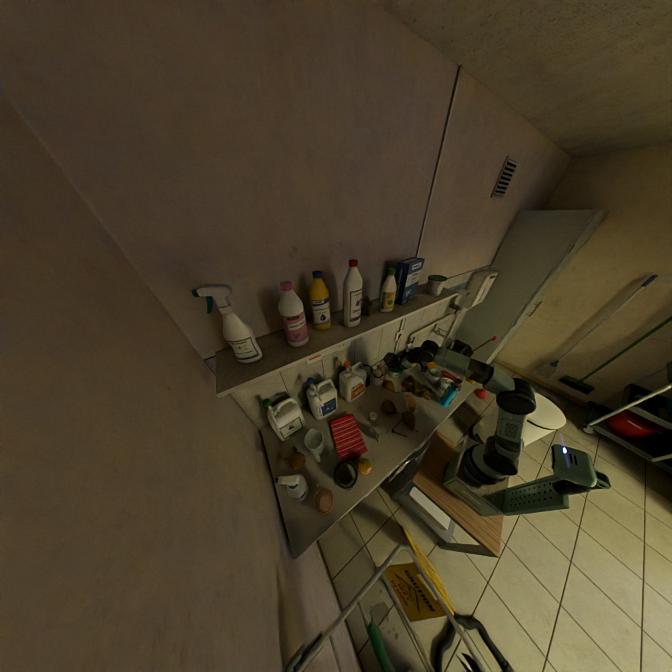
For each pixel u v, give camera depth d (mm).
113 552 160
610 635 845
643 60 517
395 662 821
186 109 324
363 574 1055
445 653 834
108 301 283
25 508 122
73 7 226
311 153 471
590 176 1395
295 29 341
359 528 1228
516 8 389
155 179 349
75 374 193
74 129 273
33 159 239
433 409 1079
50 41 230
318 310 652
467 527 772
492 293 1727
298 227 559
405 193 709
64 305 210
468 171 838
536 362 2166
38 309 180
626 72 563
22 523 118
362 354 1187
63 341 193
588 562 1043
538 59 522
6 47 217
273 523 599
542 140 1050
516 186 1169
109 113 283
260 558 415
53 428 156
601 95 677
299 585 573
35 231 207
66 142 275
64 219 255
